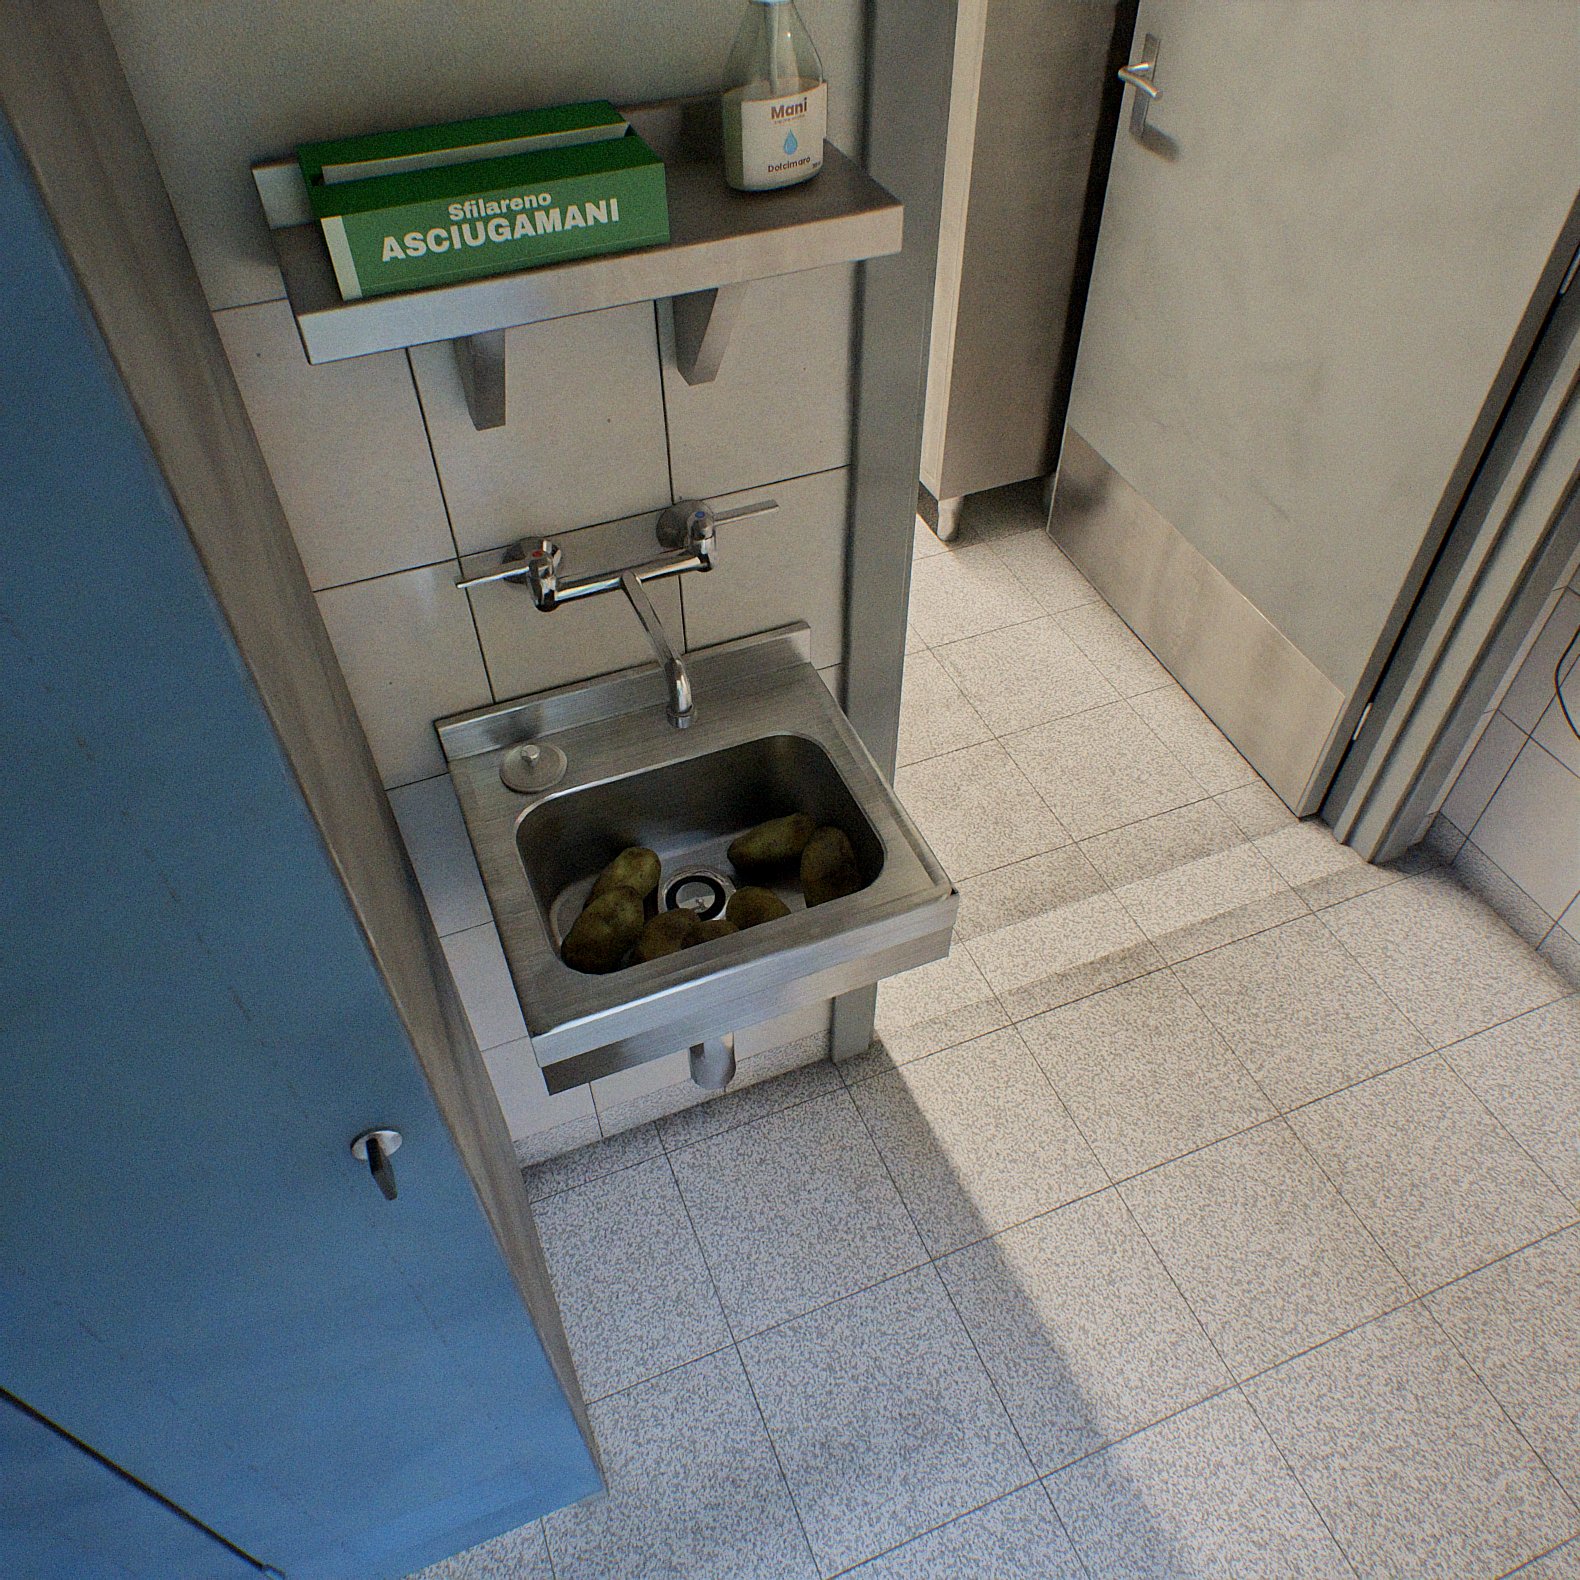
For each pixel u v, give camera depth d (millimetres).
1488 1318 1683
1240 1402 1615
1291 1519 1522
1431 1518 1520
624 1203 1818
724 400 1082
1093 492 2690
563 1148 1867
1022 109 2223
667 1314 1706
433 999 1013
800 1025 1882
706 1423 1609
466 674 1182
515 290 793
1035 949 2120
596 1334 1689
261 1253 815
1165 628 2560
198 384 643
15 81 382
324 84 807
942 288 2497
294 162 818
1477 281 1639
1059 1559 1497
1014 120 2232
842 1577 1488
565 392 1020
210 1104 690
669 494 1128
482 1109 1242
